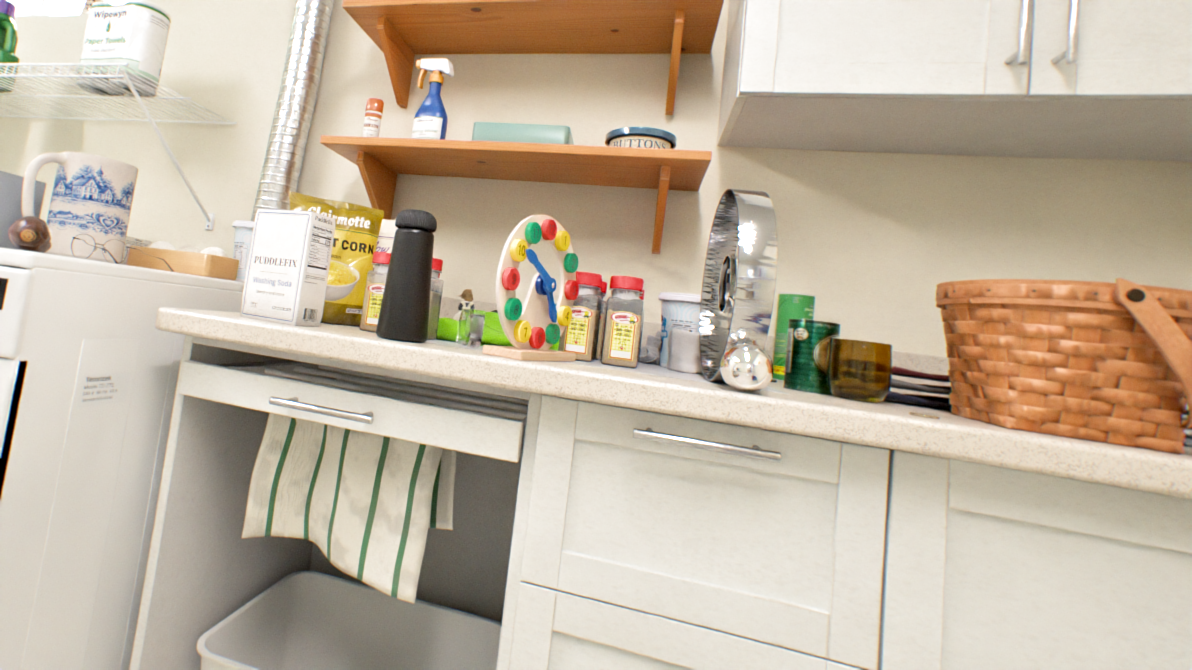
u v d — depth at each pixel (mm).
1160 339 606
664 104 1392
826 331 894
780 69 1034
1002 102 959
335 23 1676
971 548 666
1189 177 1106
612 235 1387
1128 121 975
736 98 1076
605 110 1429
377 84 1613
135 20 1508
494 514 1361
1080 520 638
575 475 795
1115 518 630
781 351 1174
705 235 1330
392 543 926
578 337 964
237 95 1741
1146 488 589
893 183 1238
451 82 1552
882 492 689
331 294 1160
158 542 977
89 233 1210
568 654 769
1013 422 672
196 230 1721
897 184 1235
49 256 827
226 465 1124
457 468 1399
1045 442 615
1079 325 642
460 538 1376
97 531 944
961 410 768
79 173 1207
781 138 1243
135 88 1516
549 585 779
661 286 1343
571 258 937
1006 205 1178
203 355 1036
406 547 919
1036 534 652
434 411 853
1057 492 646
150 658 980
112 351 940
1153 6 905
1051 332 656
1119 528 628
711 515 743
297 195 1175
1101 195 1138
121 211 1263
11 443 799
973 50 962
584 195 1418
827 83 1010
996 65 944
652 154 1137
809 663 688
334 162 1620
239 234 1380
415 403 864
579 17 1290
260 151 1692
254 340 893
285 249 962
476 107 1523
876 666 670
